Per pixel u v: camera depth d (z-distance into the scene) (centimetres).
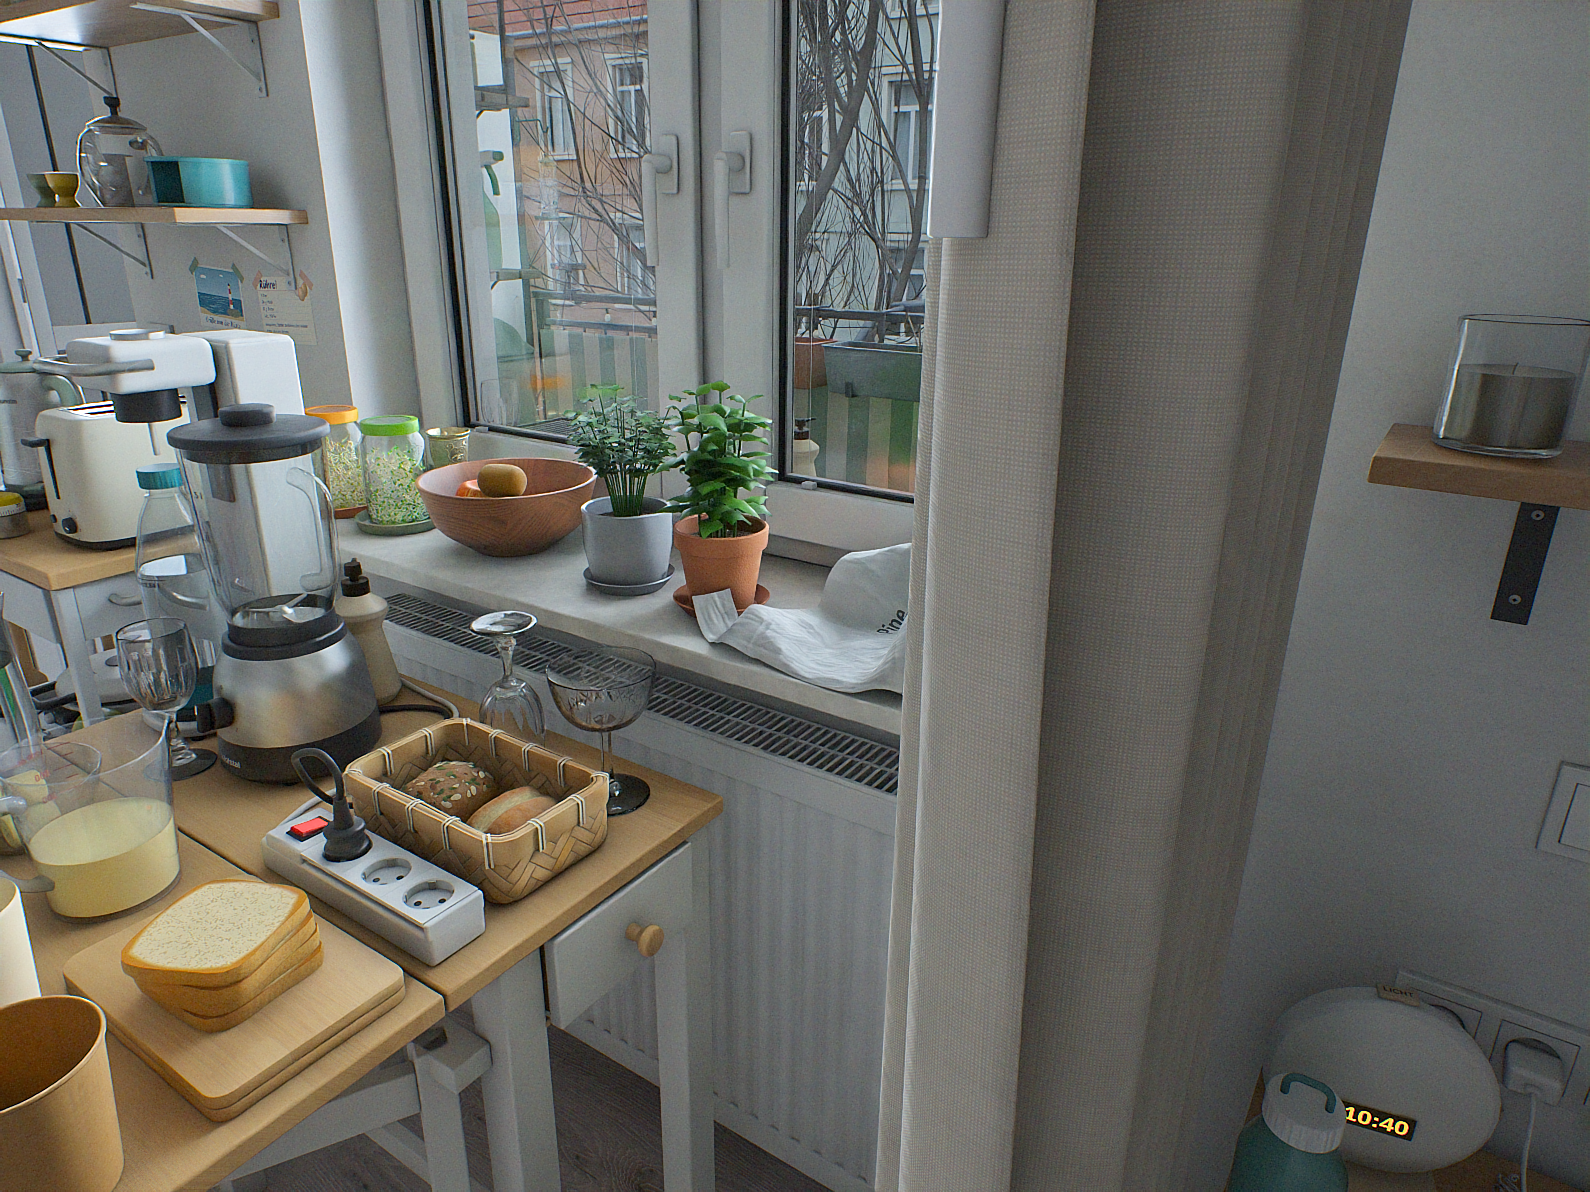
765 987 126.8
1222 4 24.6
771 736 120.7
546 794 100.8
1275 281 38.1
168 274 184.0
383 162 159.3
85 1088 58.5
